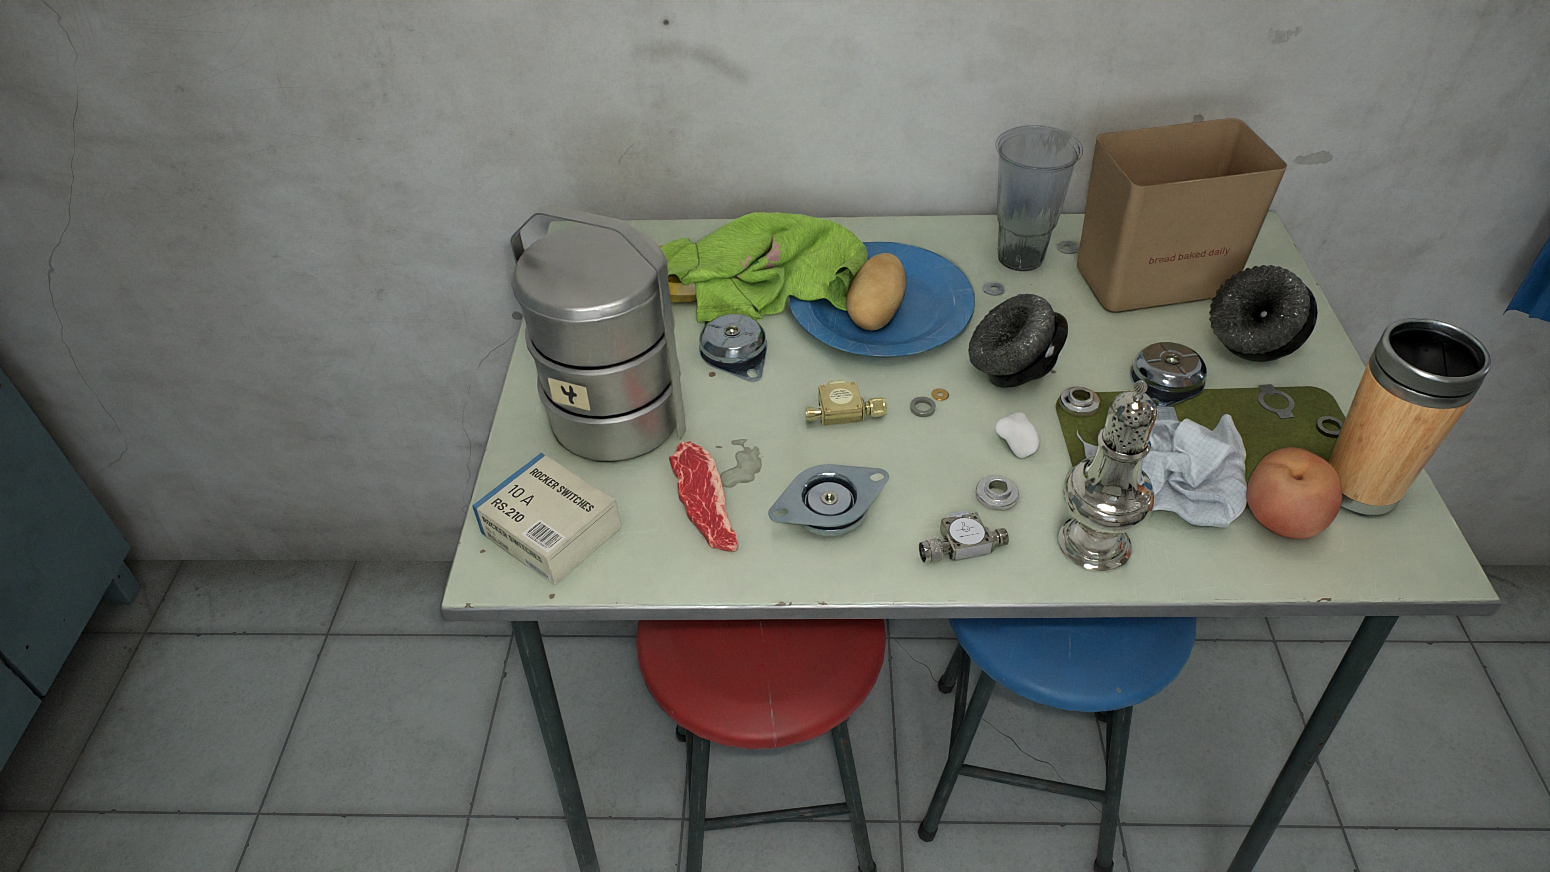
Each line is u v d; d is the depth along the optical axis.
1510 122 1.268
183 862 1.539
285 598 1.871
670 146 1.317
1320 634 1.768
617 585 0.943
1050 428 1.069
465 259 1.446
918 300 1.215
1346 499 0.973
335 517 1.843
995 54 1.223
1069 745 1.637
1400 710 1.665
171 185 1.374
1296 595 0.918
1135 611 0.924
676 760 1.634
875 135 1.300
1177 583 0.930
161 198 1.388
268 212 1.400
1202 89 1.247
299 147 1.330
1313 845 1.518
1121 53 1.219
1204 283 1.186
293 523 1.857
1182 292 1.189
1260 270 1.111
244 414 1.669
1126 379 1.118
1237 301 1.121
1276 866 1.498
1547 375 1.548
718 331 1.150
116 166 1.356
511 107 1.285
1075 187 1.344
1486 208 1.352
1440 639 1.755
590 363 0.953
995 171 1.331
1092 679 1.196
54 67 1.262
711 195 1.365
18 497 1.568
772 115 1.284
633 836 1.551
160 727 1.696
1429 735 1.634
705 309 1.207
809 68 1.240
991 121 1.283
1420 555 0.945
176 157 1.345
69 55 1.251
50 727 1.701
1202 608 0.920
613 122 1.296
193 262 1.461
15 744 1.562
